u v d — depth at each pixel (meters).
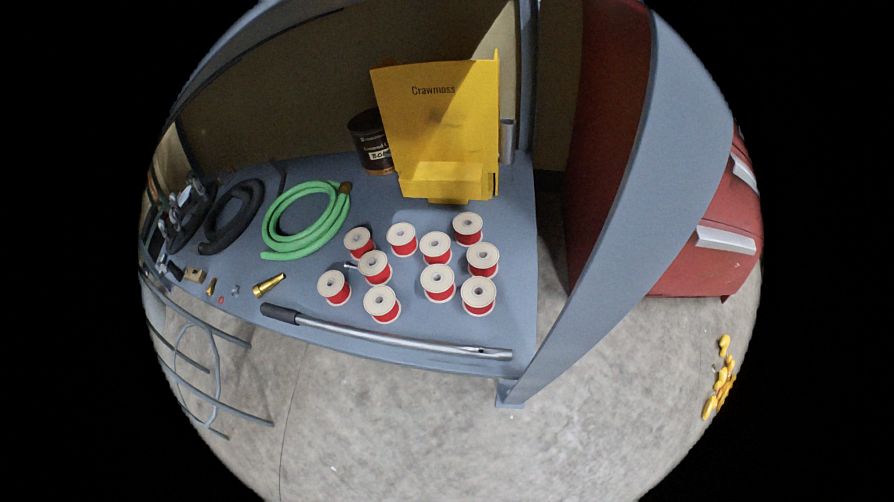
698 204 0.075
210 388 0.608
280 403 0.610
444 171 0.610
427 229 0.672
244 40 0.108
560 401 0.577
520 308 0.531
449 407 0.603
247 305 0.585
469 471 0.498
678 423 0.438
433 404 0.610
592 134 0.563
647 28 0.192
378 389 0.641
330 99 0.802
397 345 0.491
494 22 0.549
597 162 0.542
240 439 0.509
